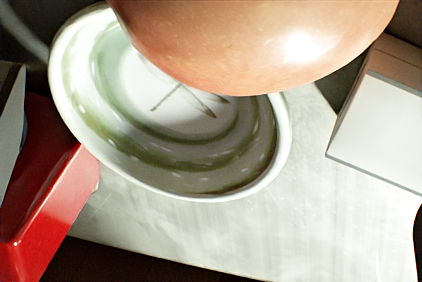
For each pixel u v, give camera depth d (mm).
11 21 284
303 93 257
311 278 339
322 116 262
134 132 289
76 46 257
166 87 267
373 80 214
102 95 280
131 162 291
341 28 154
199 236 345
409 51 221
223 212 325
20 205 266
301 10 147
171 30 155
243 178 272
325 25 151
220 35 151
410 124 220
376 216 291
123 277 427
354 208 292
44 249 288
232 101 261
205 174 285
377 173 241
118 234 371
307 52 156
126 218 357
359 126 229
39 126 294
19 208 265
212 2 147
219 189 279
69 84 271
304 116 265
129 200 345
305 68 161
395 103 217
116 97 280
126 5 162
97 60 267
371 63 213
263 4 145
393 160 234
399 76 212
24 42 290
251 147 268
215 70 161
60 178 281
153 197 336
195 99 267
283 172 291
